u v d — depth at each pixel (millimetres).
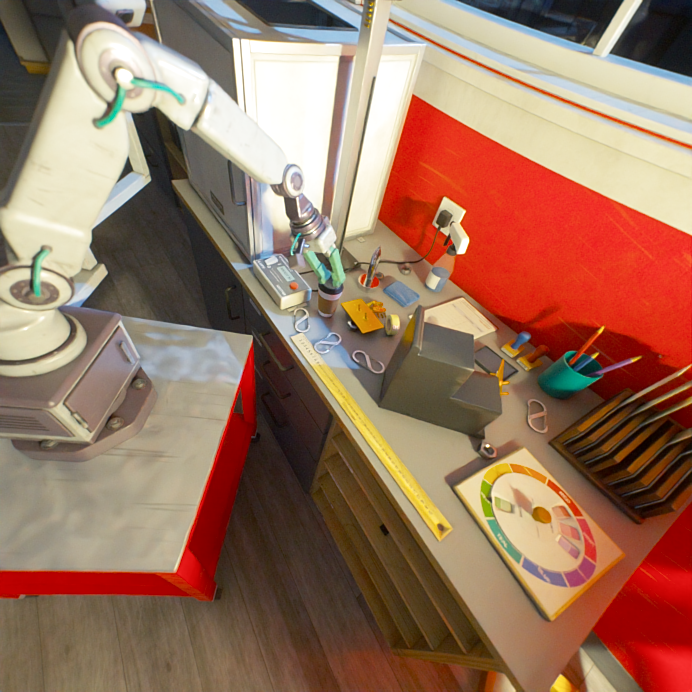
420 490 643
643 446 735
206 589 942
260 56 679
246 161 507
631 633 1072
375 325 880
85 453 679
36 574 974
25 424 595
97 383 634
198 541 1050
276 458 1447
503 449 732
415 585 877
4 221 436
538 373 884
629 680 1136
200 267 1395
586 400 851
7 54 3434
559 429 786
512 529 619
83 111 399
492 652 545
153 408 780
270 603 1166
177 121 444
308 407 901
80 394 596
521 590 581
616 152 691
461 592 564
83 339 602
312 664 1101
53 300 510
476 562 593
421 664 1142
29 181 421
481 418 678
